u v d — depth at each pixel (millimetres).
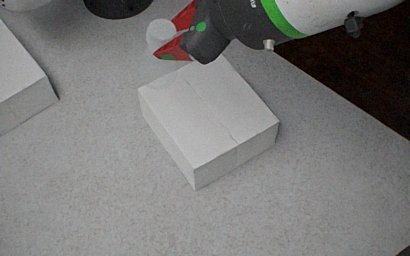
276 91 911
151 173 834
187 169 786
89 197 815
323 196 801
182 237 775
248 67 942
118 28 1004
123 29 1002
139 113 897
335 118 877
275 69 937
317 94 904
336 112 883
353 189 806
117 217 795
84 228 788
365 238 763
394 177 814
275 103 897
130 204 806
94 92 924
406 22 2040
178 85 829
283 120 878
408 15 2059
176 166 839
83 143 868
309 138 858
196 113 799
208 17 541
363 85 1885
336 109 886
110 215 798
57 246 774
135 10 1011
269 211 792
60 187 826
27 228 791
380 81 1892
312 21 458
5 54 877
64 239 780
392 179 813
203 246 766
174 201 806
